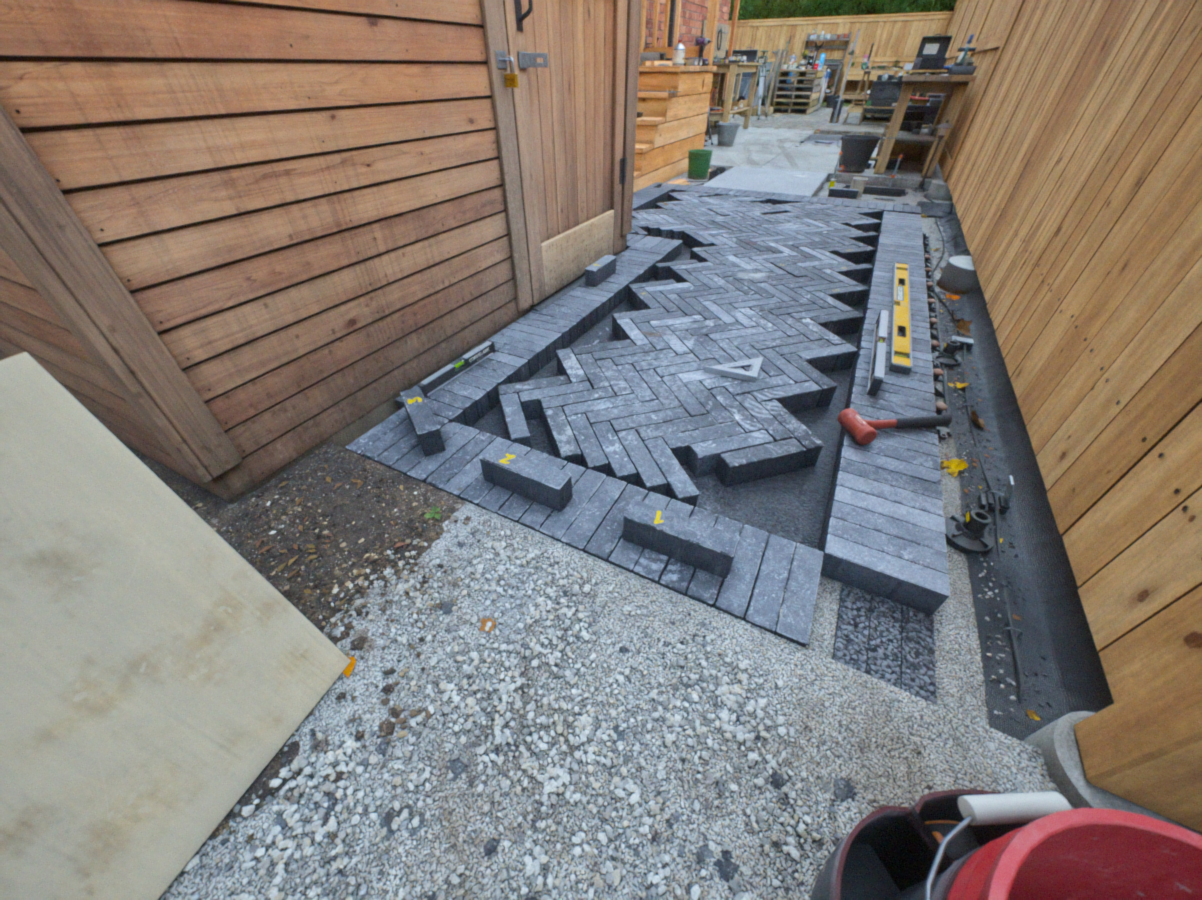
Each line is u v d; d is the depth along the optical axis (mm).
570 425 1349
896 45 12317
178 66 808
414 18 1164
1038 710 815
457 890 594
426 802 665
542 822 642
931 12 12247
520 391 1493
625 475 1185
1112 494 852
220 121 881
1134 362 910
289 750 715
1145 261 982
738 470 1226
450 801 666
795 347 1717
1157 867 373
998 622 945
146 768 575
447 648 834
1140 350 904
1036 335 1356
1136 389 880
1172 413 778
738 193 3816
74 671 523
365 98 1108
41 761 500
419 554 1003
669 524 949
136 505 572
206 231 913
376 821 648
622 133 2198
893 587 964
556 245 1987
